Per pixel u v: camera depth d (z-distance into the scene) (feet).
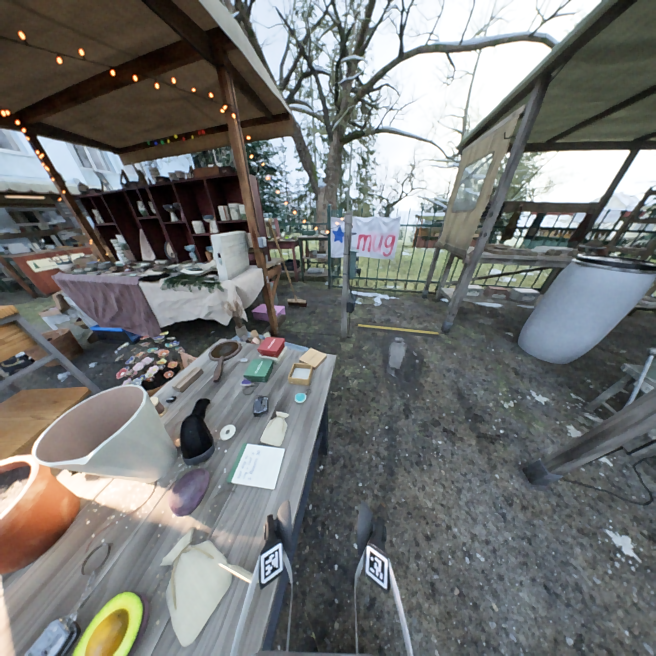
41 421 2.384
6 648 0.605
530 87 3.546
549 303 4.920
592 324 4.273
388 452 3.366
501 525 2.435
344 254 4.883
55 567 0.798
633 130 4.830
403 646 1.693
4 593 0.720
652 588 1.828
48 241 15.797
